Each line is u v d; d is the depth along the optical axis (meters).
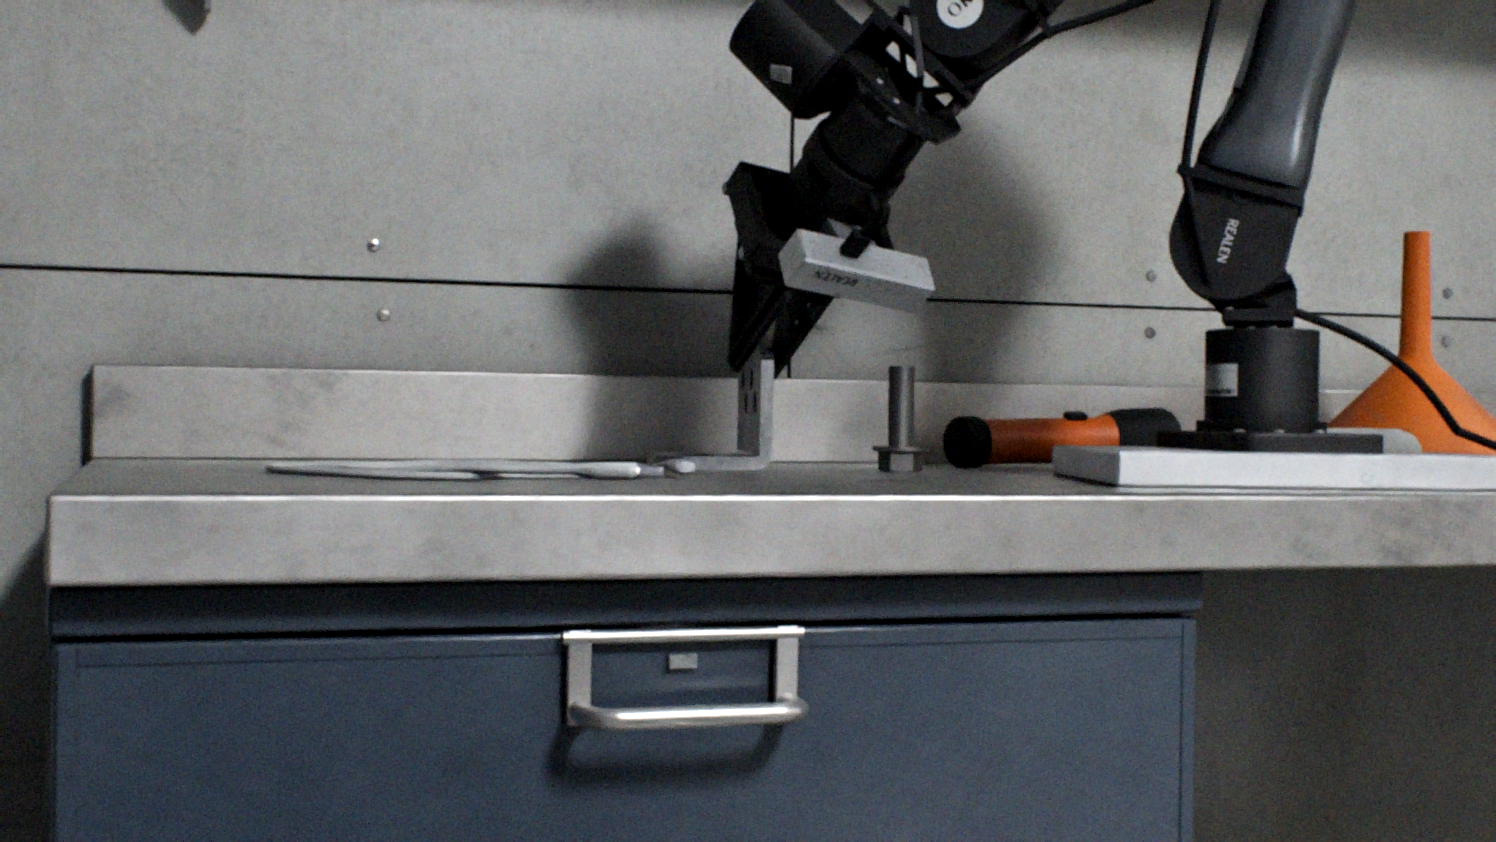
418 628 0.762
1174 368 1.458
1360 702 1.513
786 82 1.072
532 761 0.778
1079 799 0.858
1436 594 1.536
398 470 0.894
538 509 0.756
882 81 1.058
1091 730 0.860
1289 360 0.993
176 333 1.227
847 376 1.373
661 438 1.311
